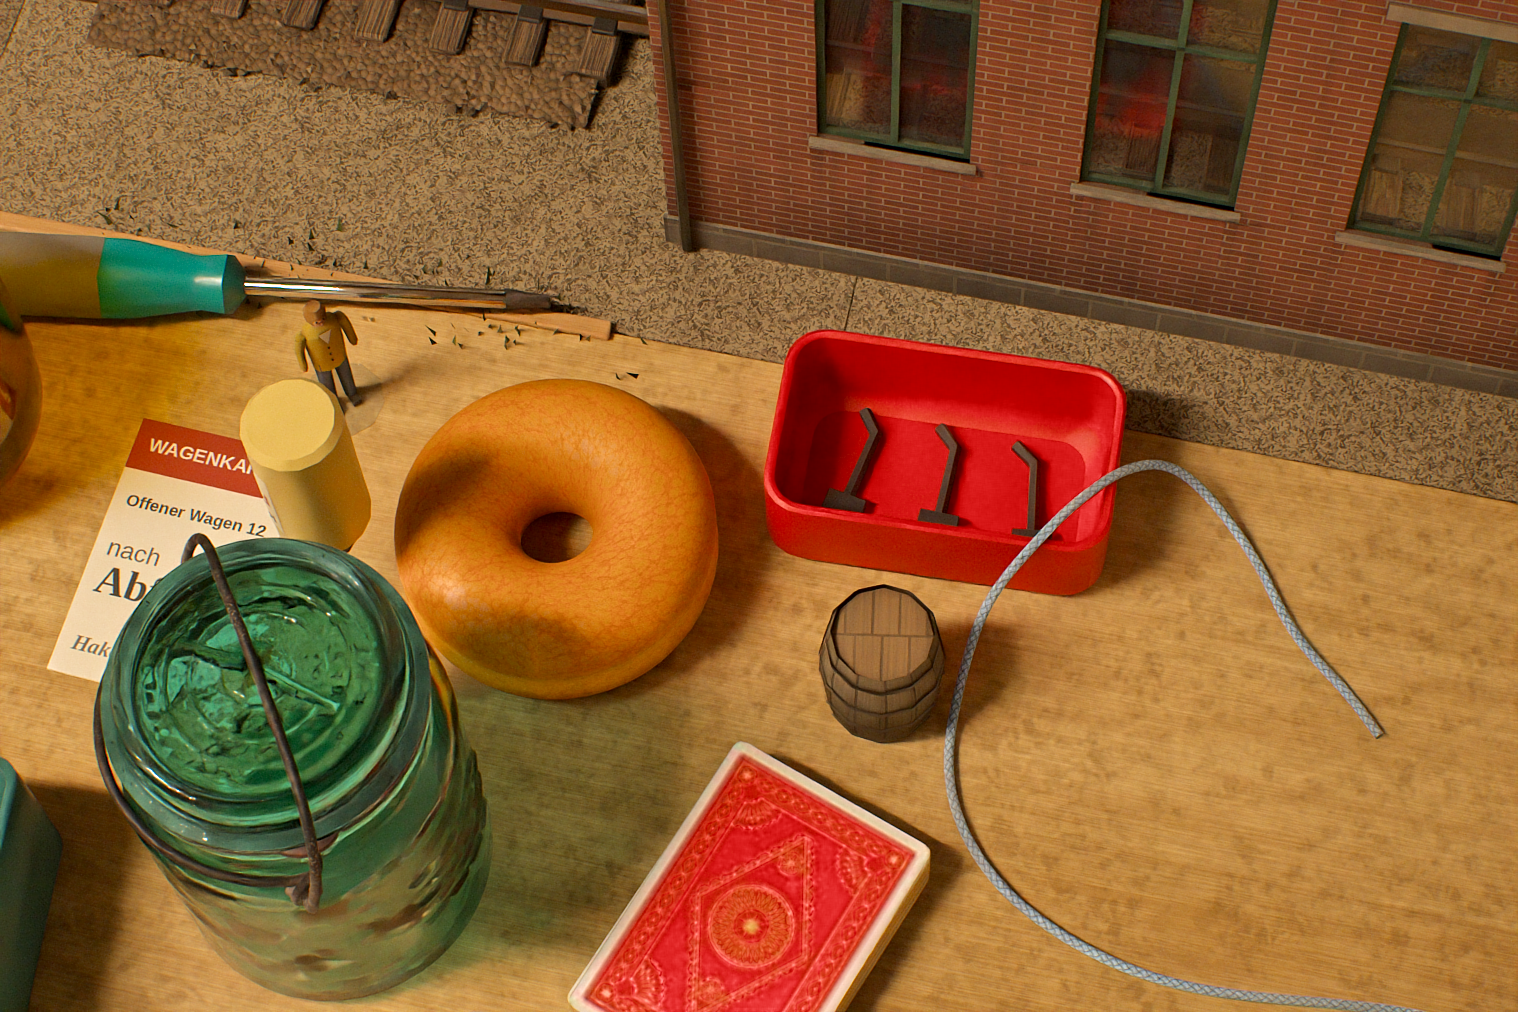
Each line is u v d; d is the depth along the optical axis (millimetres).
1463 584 837
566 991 791
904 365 846
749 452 862
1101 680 827
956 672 829
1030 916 794
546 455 822
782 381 833
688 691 829
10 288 871
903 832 791
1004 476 853
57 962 799
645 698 829
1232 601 836
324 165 911
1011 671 829
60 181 912
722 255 892
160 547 853
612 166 908
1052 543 807
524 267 892
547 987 792
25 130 921
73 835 815
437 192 905
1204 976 788
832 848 790
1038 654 831
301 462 748
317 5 929
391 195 905
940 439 859
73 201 908
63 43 935
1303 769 813
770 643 835
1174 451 858
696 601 819
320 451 749
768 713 826
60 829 816
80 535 857
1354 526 846
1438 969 786
